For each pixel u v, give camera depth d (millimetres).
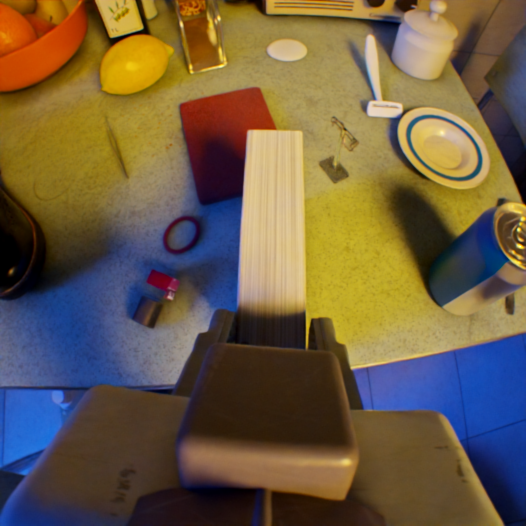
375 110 389
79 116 402
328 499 56
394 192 359
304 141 381
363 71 428
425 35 362
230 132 374
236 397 66
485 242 224
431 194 359
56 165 374
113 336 306
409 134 371
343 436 57
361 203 354
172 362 299
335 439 56
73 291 320
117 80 364
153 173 366
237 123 379
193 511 52
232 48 444
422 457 76
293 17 476
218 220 346
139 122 394
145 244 337
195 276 326
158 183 362
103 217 348
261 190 214
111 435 76
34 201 357
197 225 339
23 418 943
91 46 461
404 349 303
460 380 1002
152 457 72
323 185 361
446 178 350
